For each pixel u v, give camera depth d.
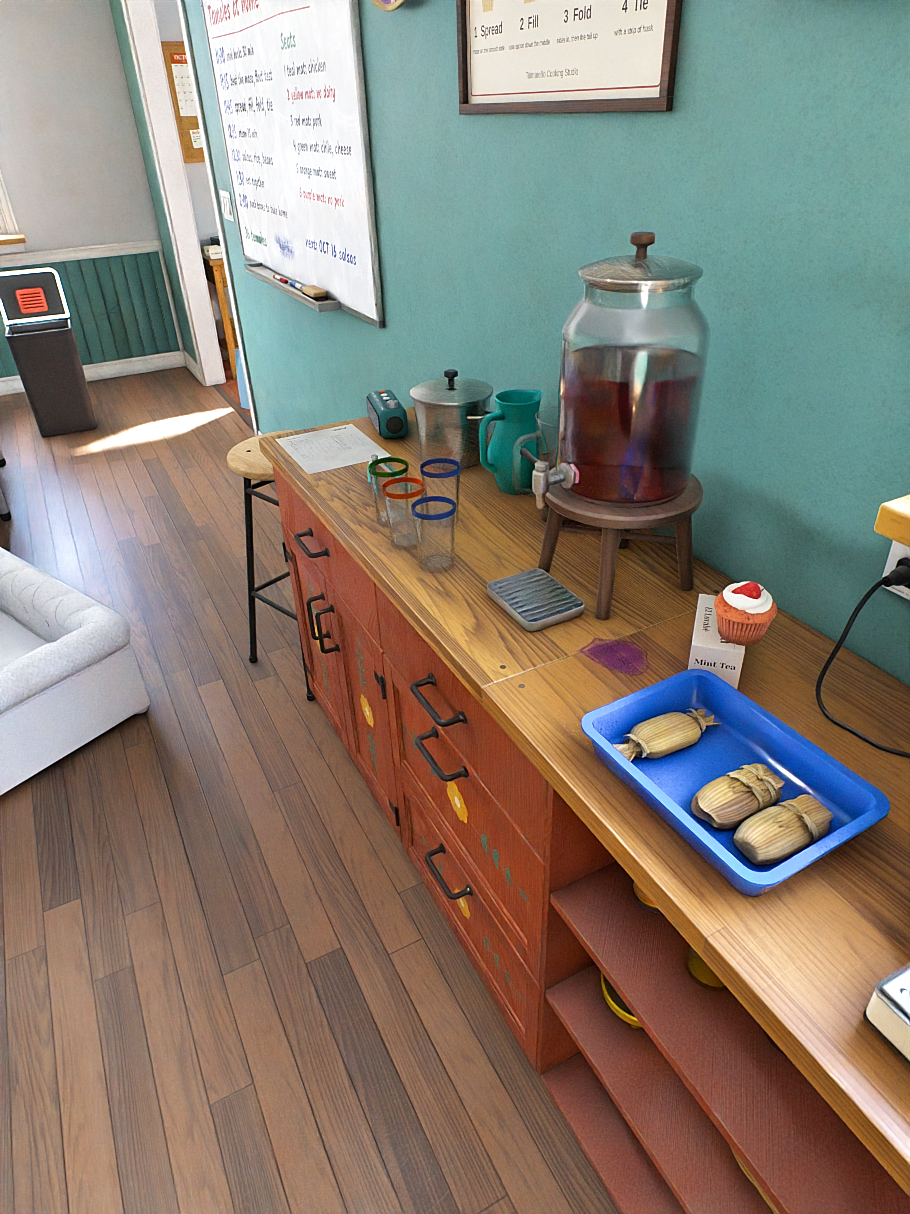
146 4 4.217
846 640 1.123
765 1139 0.849
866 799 0.830
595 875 1.144
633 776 0.858
